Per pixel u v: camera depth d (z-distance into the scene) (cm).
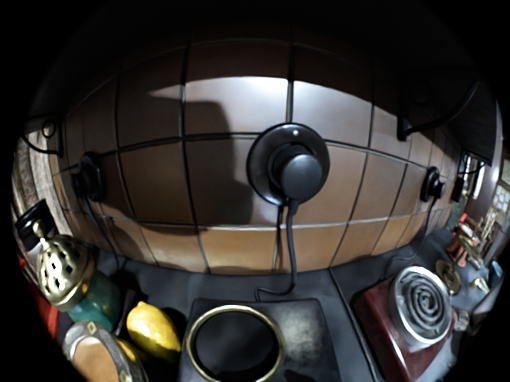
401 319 6.4
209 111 10.9
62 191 10.1
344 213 16.7
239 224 16.2
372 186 15.5
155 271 18.4
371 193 16.0
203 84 9.6
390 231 20.2
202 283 18.6
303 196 10.4
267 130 11.1
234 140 12.2
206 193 14.2
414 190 16.6
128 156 11.3
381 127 12.1
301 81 10.1
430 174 14.3
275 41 8.2
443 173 15.8
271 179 12.9
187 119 10.9
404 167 14.7
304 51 8.6
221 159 12.9
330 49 8.4
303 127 10.9
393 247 23.2
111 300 7.1
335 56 8.9
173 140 11.9
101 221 14.7
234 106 10.9
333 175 14.4
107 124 8.9
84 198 9.3
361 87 10.0
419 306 6.6
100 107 7.5
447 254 16.0
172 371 5.4
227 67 9.1
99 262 14.7
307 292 18.1
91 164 9.3
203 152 12.4
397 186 16.0
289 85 10.6
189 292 16.6
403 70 7.2
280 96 10.8
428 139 12.5
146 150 11.5
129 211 14.1
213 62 8.7
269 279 20.5
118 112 8.8
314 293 17.8
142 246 17.1
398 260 20.7
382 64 8.3
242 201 14.9
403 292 10.0
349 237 19.1
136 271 17.0
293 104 11.2
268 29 7.4
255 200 15.0
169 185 13.5
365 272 20.0
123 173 12.4
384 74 8.9
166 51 7.1
